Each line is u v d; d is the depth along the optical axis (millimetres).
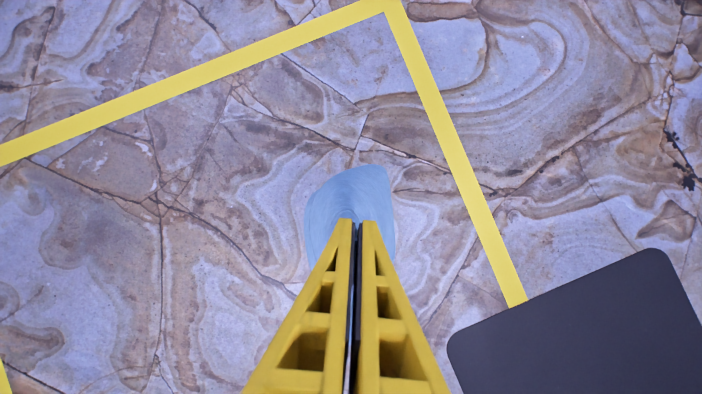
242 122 590
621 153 596
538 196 588
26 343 557
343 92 596
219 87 593
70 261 568
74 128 584
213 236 574
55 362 556
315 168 586
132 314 563
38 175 577
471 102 599
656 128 600
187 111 589
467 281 576
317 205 248
